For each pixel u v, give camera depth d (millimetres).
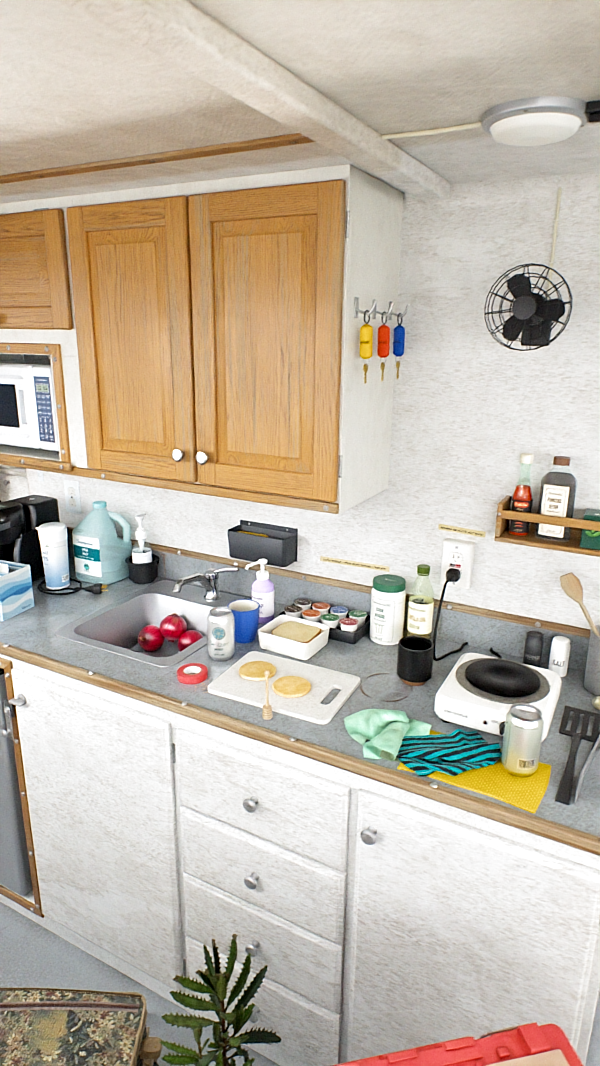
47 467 1850
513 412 1540
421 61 793
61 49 770
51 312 1710
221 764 1403
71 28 716
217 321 1494
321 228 1316
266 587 1817
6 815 1871
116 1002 1509
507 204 1438
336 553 1860
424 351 1603
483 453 1597
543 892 1115
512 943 1170
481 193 1450
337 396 1393
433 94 902
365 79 851
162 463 1660
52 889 1844
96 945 1846
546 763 1259
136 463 1701
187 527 2095
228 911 1512
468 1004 1250
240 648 1702
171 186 1475
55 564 2045
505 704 1339
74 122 1042
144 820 1574
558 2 648
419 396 1636
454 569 1656
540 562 1597
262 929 1472
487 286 1499
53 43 755
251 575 2014
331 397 1397
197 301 1494
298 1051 1518
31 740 1712
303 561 1919
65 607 1940
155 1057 1468
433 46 751
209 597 1995
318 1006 1459
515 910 1150
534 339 1370
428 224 1526
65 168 1321
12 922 1971
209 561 2079
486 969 1210
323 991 1429
